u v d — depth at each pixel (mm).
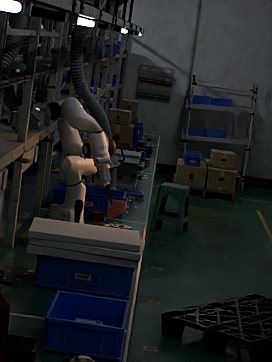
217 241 10653
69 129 5951
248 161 15367
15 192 5144
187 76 15252
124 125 9871
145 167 9129
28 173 7800
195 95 15109
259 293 8584
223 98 15269
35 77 5235
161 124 15354
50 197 6846
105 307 3950
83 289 4470
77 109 5781
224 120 15308
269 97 15239
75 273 4463
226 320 7582
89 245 4432
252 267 9592
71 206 5922
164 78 15258
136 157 7959
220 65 15212
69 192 5920
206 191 14084
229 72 15219
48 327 3587
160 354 6537
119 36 14019
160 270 8947
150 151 10214
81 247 4422
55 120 6449
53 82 6120
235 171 13543
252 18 15108
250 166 15375
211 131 14723
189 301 8001
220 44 15174
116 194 6682
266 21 15105
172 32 15182
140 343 6717
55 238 4425
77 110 5777
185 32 15174
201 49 15195
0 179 4466
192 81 14719
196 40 15182
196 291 8359
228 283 8801
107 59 10870
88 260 4431
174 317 6899
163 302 7862
